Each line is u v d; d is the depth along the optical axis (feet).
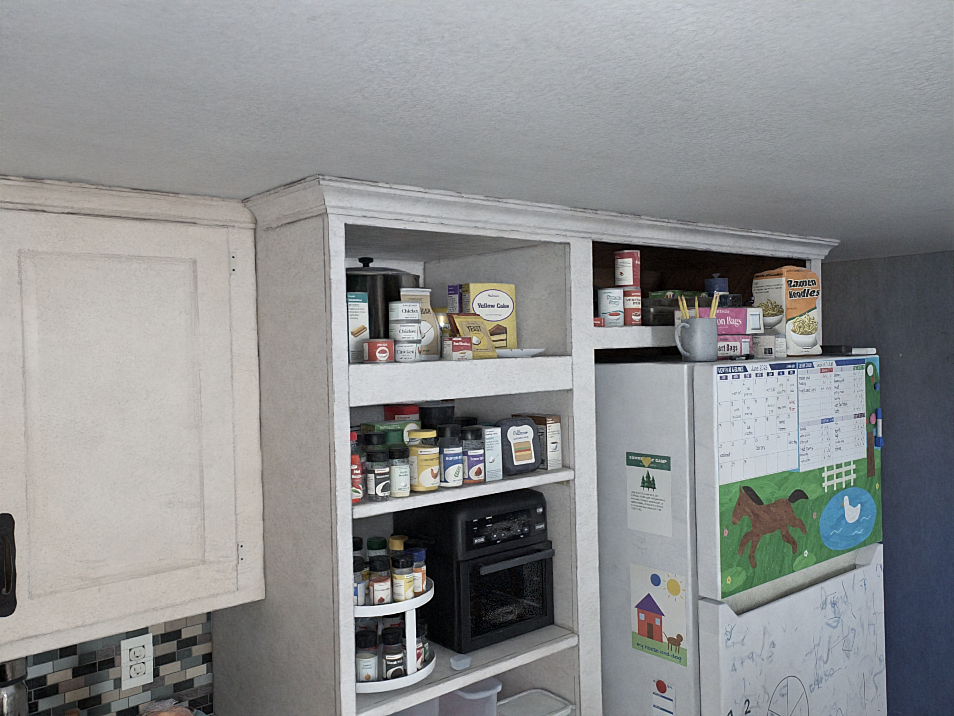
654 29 2.784
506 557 6.399
